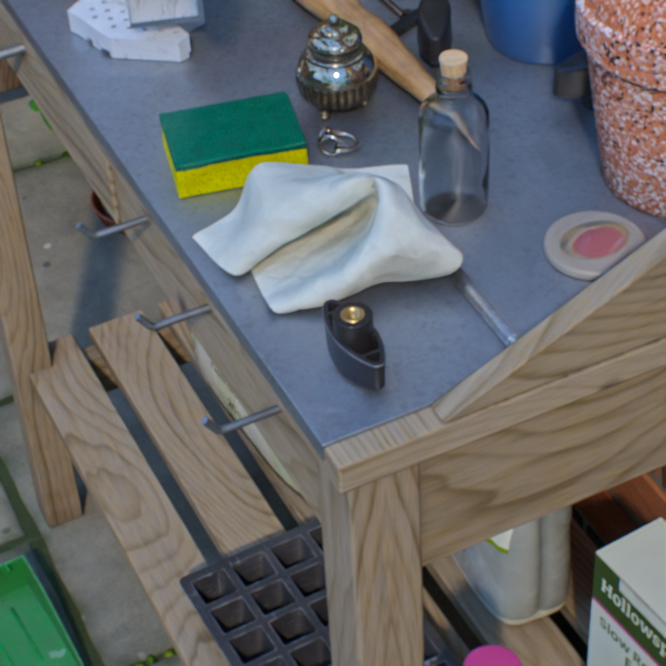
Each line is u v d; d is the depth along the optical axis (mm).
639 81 929
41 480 1972
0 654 1885
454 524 971
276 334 944
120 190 1191
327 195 950
